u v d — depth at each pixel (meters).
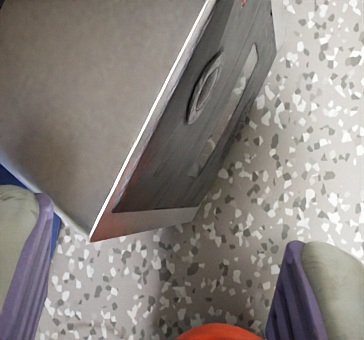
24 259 0.079
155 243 0.230
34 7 0.115
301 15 0.222
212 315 0.225
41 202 0.090
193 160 0.160
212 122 0.156
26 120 0.115
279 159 0.222
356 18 0.218
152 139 0.116
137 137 0.111
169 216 0.178
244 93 0.182
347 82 0.218
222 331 0.178
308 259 0.090
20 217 0.084
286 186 0.221
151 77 0.110
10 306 0.073
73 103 0.113
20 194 0.088
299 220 0.220
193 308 0.226
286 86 0.222
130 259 0.232
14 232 0.081
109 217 0.117
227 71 0.143
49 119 0.114
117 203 0.116
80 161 0.112
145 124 0.110
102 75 0.112
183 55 0.111
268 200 0.222
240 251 0.224
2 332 0.069
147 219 0.151
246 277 0.223
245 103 0.193
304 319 0.084
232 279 0.224
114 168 0.111
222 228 0.225
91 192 0.112
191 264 0.227
